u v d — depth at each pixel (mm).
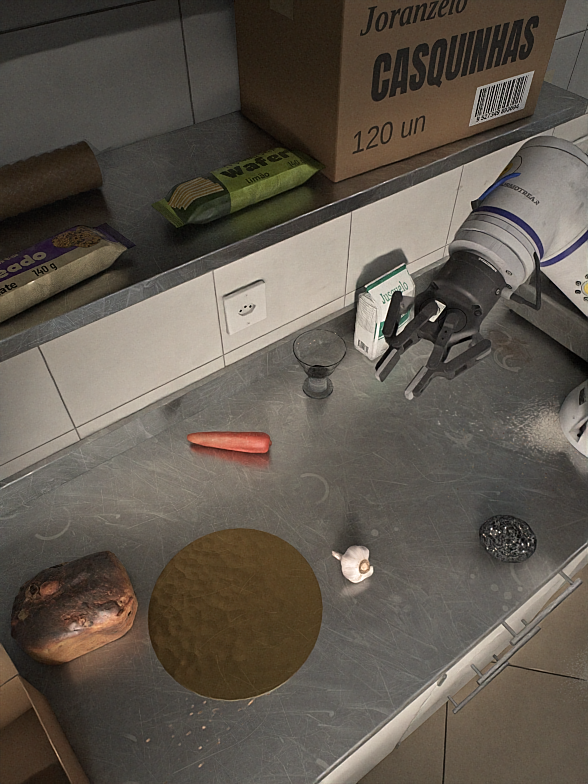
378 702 834
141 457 1107
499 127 788
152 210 656
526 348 1295
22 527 1012
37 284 536
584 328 1208
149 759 787
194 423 1159
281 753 793
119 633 873
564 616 1812
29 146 693
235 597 930
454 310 682
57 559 974
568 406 1138
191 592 935
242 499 1049
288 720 819
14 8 598
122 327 949
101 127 730
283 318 1181
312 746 798
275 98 720
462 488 1064
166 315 990
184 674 855
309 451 1116
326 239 1111
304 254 1100
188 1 697
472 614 916
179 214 622
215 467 1093
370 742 973
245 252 632
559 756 1565
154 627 899
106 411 1045
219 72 777
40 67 647
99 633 849
